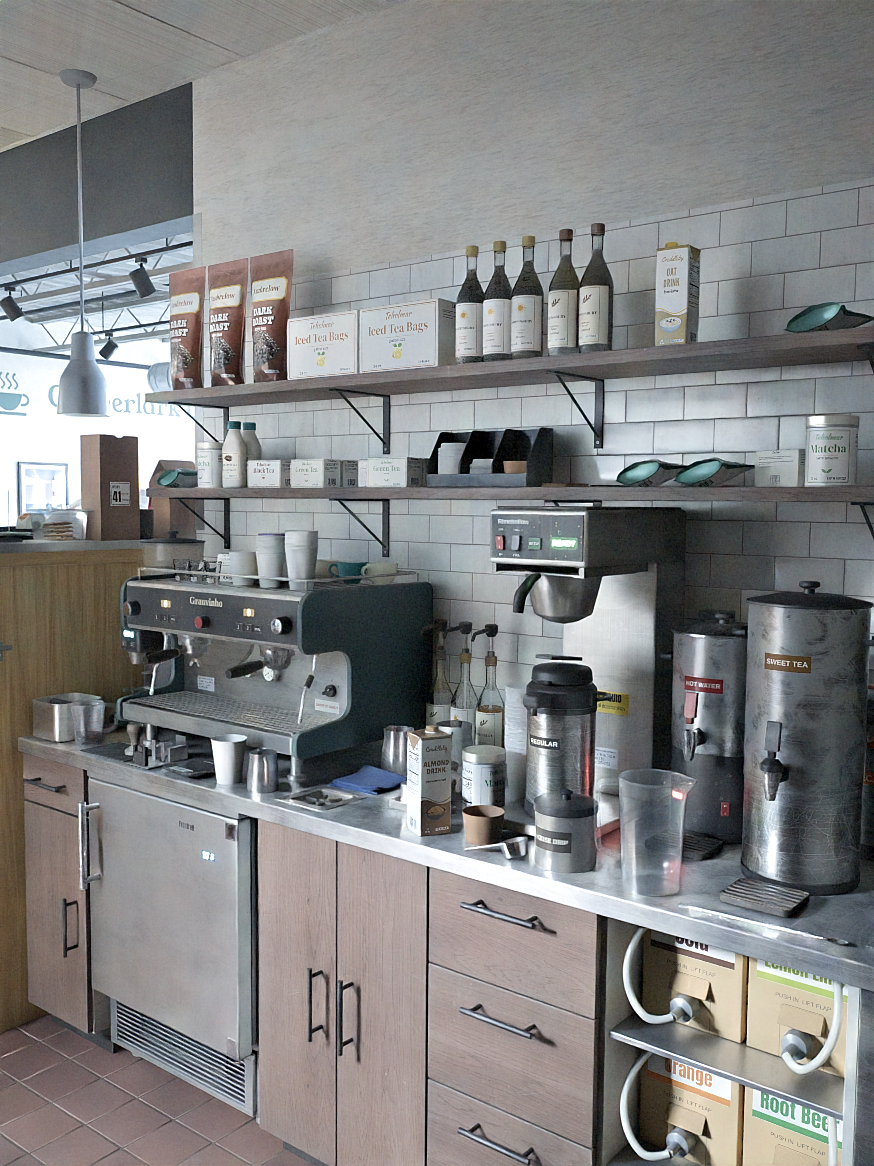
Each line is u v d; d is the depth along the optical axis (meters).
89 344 3.587
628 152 2.585
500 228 2.828
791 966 1.717
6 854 3.192
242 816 2.589
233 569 2.937
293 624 2.635
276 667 2.792
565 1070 2.018
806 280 2.336
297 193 3.286
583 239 2.674
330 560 3.126
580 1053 1.994
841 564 2.322
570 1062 2.010
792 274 2.354
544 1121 2.054
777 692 1.932
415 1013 2.247
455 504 2.971
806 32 2.307
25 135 4.109
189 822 2.699
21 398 8.084
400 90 3.012
